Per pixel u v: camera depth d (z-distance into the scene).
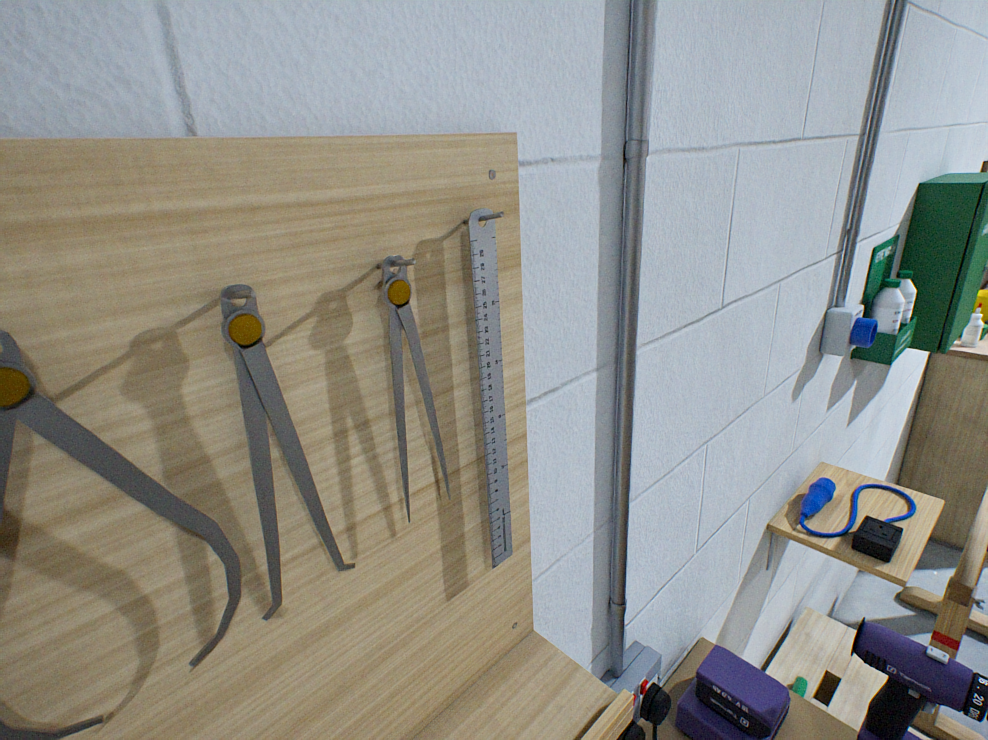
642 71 0.527
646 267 0.649
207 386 0.315
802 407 1.251
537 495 0.601
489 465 0.475
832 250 1.132
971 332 2.353
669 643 0.998
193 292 0.299
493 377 0.453
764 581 1.370
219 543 0.320
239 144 0.298
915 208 1.534
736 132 0.726
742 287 0.860
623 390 0.652
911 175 1.436
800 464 1.355
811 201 0.980
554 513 0.634
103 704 0.318
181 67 0.288
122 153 0.264
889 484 1.391
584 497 0.673
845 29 0.898
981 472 2.429
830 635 1.604
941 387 2.437
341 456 0.389
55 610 0.290
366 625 0.444
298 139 0.319
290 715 0.412
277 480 0.359
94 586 0.299
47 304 0.258
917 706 0.782
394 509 0.436
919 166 1.472
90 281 0.267
